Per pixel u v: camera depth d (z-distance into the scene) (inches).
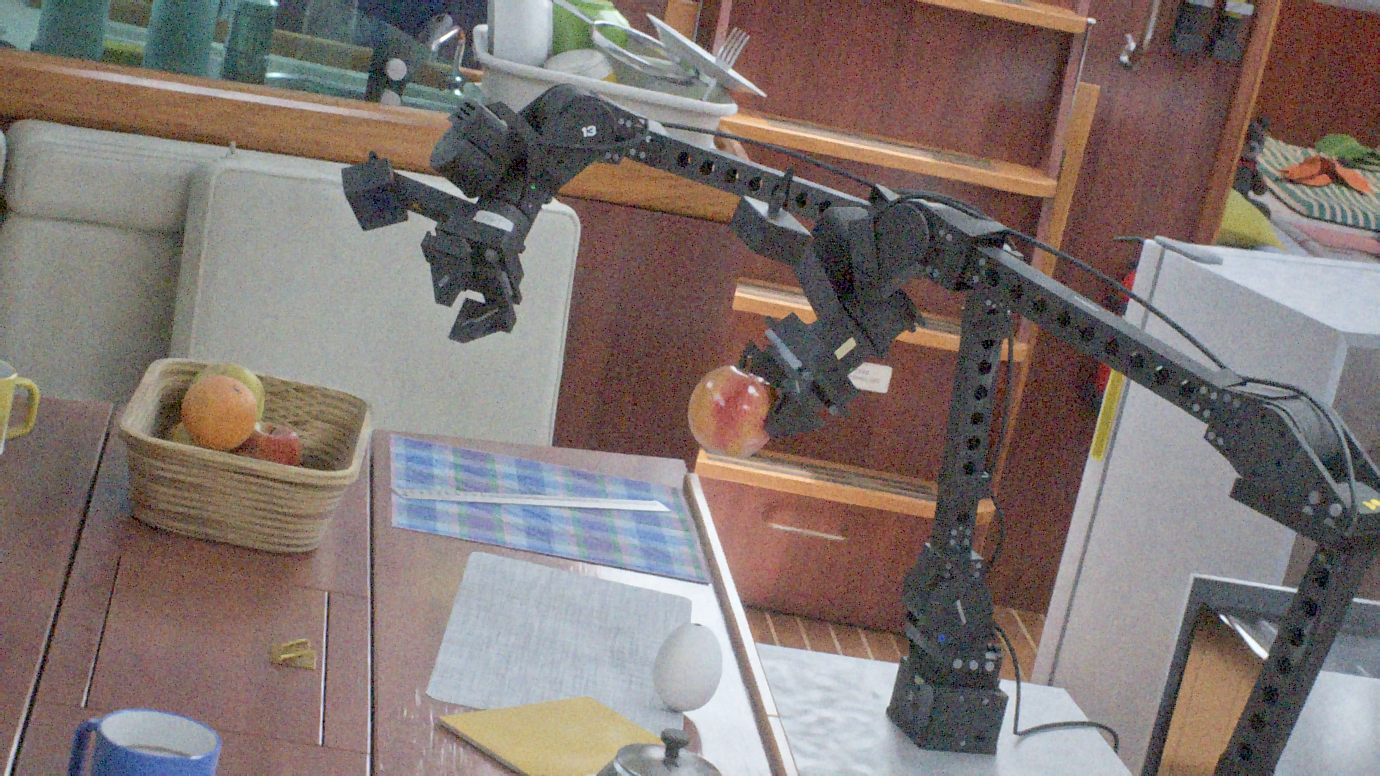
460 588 115.99
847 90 214.37
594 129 117.24
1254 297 180.07
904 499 209.93
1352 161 338.18
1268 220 299.87
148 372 121.27
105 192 147.94
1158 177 221.41
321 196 148.33
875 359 213.01
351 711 102.06
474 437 152.60
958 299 215.79
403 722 102.14
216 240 146.58
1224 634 154.84
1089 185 221.04
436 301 115.19
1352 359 175.09
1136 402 188.18
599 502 130.16
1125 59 218.73
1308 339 176.16
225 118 153.20
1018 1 213.88
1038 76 215.49
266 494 114.10
